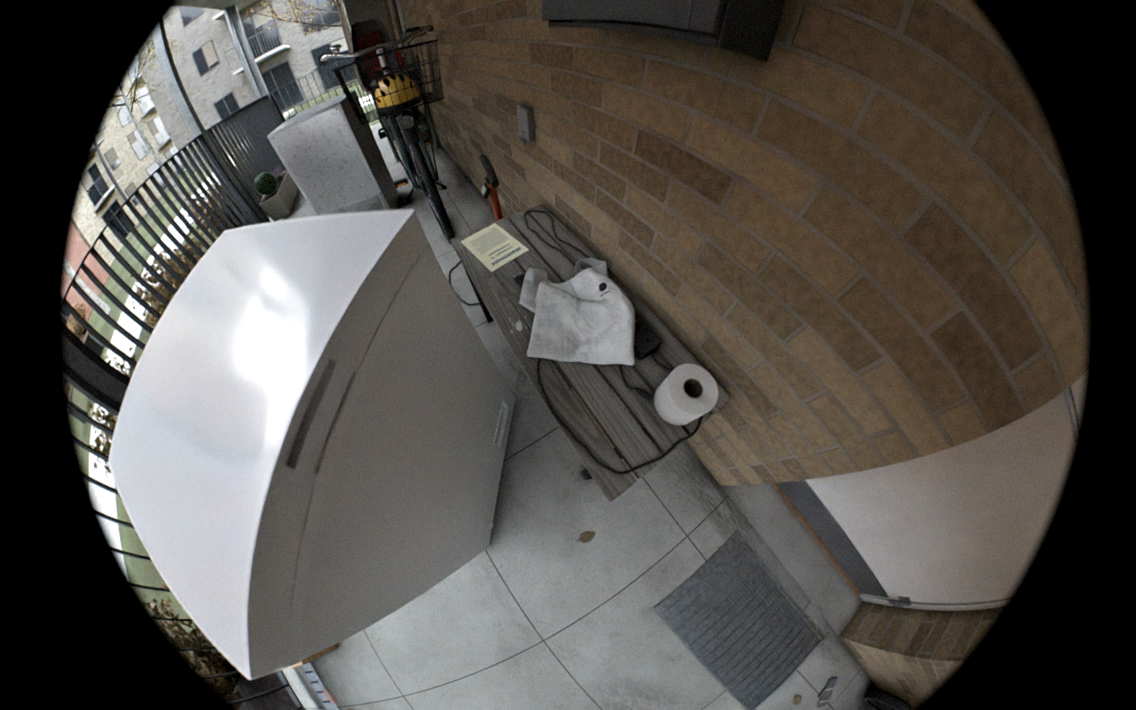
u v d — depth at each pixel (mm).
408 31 770
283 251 280
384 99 734
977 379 149
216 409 155
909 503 372
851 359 324
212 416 150
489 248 854
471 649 541
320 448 194
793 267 358
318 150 1064
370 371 271
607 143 570
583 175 716
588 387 608
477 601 638
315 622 129
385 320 291
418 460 372
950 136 106
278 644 77
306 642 106
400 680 425
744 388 571
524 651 554
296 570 134
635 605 648
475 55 848
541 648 563
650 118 439
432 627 567
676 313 671
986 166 82
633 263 728
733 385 600
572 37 454
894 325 248
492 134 1123
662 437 548
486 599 645
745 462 677
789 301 389
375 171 1401
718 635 564
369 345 267
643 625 609
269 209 1654
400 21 1746
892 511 421
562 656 549
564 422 563
